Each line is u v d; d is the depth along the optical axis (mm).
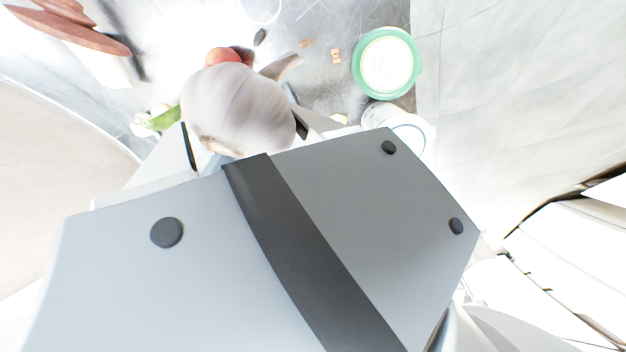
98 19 255
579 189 1935
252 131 67
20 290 250
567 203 1989
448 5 810
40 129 292
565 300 2838
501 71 1023
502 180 1769
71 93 307
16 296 244
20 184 266
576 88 1140
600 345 2585
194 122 63
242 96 57
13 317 246
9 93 288
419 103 1194
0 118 275
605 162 1643
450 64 995
